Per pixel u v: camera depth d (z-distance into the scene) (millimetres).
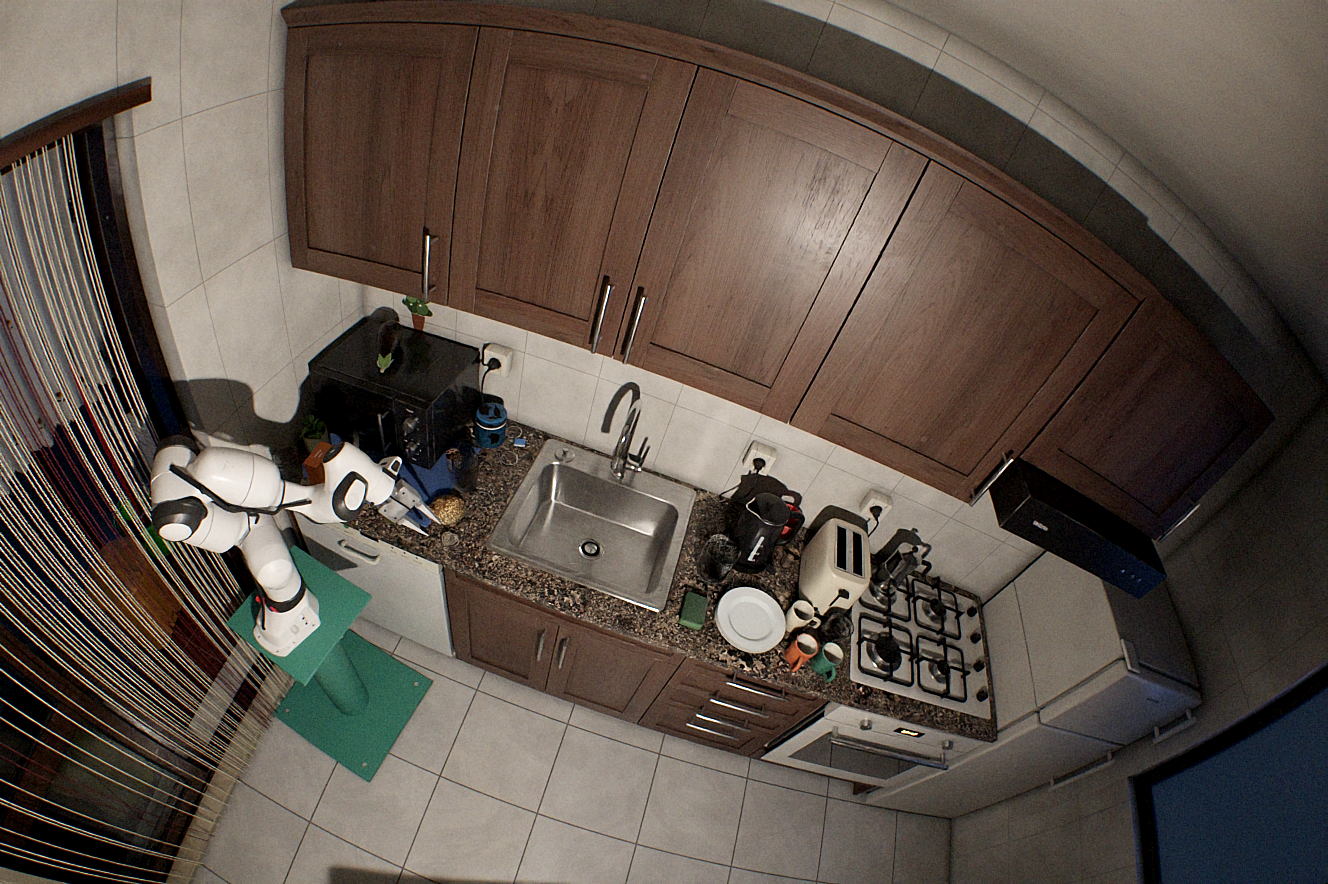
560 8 837
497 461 1672
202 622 1797
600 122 797
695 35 857
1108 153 769
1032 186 905
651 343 1125
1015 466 1090
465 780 1829
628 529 1870
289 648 1230
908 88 840
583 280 1049
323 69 722
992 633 1794
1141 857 1152
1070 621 1409
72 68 250
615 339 1131
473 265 1053
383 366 1397
